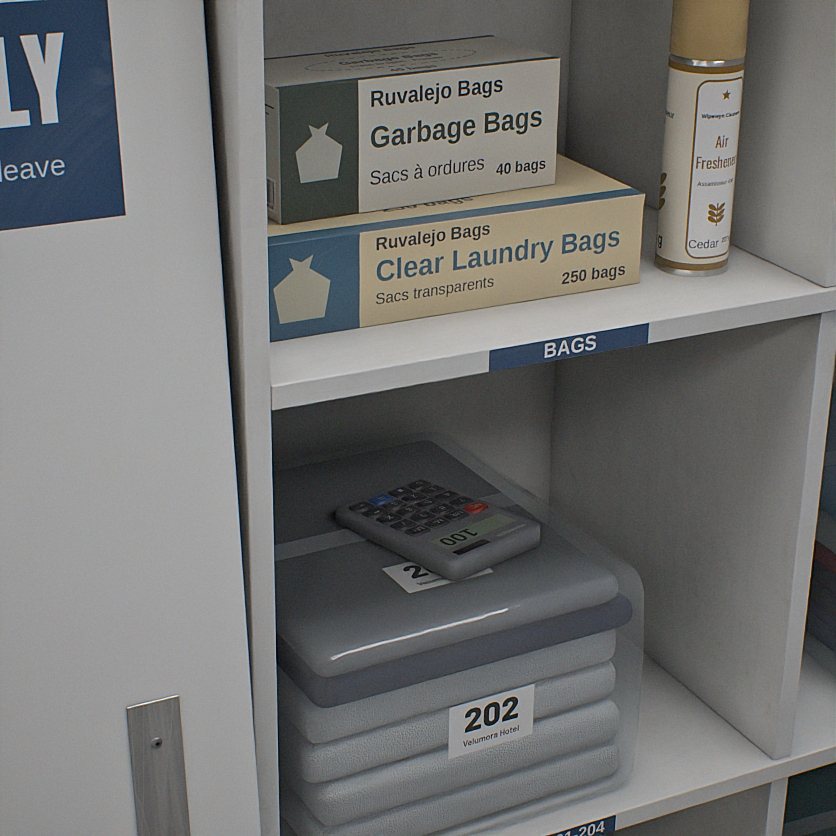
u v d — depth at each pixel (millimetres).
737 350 1471
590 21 1585
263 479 1187
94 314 1101
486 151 1313
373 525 1448
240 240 1118
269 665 1243
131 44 1068
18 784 1160
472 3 1562
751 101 1399
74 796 1180
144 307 1114
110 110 1072
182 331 1130
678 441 1572
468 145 1303
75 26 1049
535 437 1765
